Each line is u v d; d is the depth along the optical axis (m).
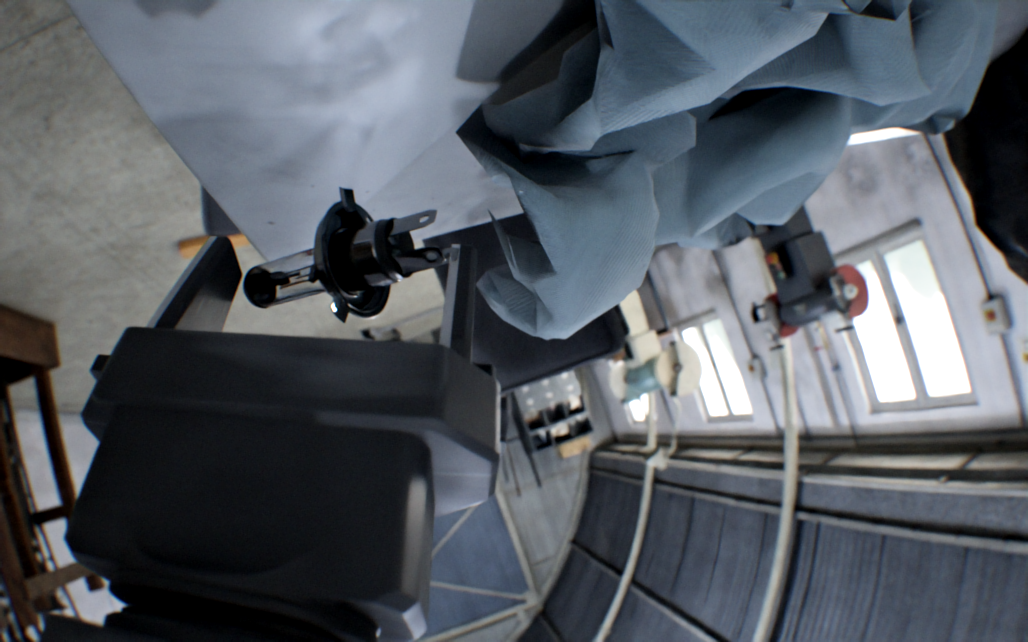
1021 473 1.829
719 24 0.143
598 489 7.593
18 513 1.384
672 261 5.239
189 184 1.425
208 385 0.115
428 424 0.117
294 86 0.191
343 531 0.099
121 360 0.116
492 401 0.137
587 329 0.779
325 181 0.278
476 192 0.372
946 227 2.326
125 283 1.843
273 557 0.092
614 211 0.243
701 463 4.990
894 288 2.852
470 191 0.366
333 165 0.265
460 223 0.424
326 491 0.105
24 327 1.614
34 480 2.645
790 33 0.152
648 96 0.181
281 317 3.173
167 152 1.232
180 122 0.180
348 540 0.098
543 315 0.282
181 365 0.118
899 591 2.354
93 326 2.087
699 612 4.175
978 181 0.458
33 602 1.200
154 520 0.093
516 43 0.215
